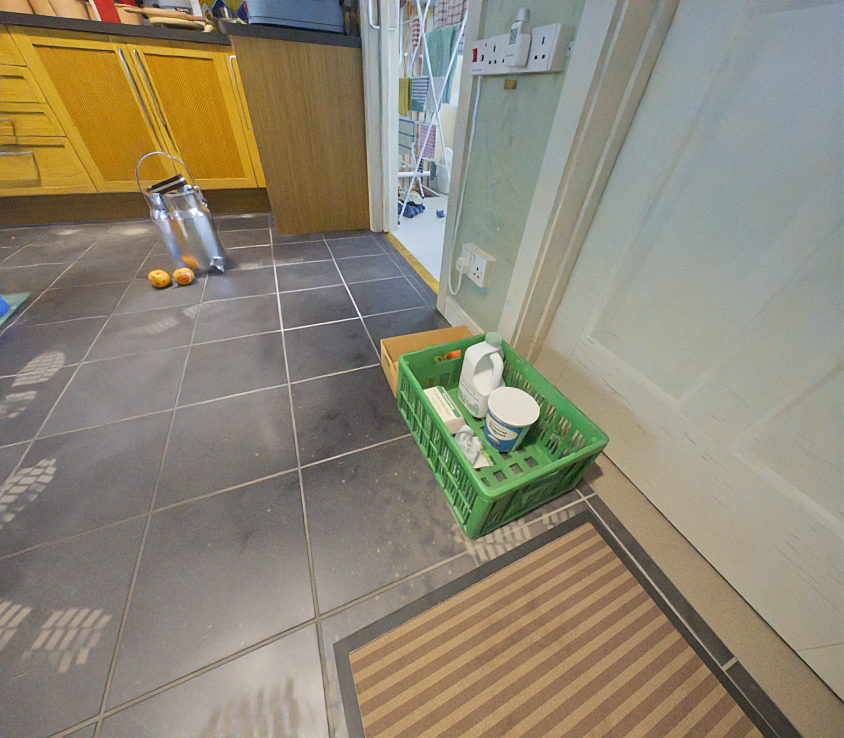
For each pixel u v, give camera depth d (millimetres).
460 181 974
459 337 1084
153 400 887
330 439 814
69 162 1729
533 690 478
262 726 443
